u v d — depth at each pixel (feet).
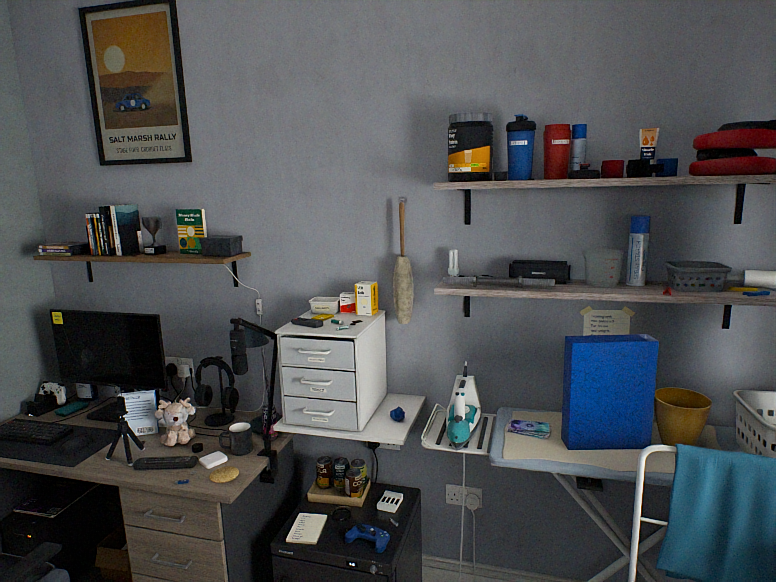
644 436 5.102
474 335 6.489
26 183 7.658
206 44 6.634
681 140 5.454
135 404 6.734
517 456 5.067
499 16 5.669
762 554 4.055
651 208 5.663
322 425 5.987
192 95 6.833
